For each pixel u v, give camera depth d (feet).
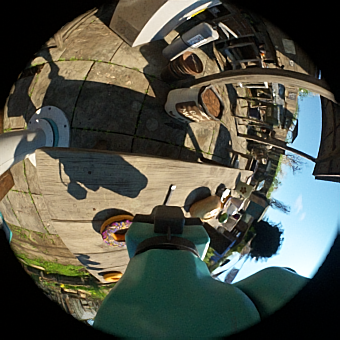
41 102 0.712
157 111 2.993
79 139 1.956
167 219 0.309
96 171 0.467
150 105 2.787
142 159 0.611
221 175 1.346
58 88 0.935
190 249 0.238
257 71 0.965
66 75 0.890
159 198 0.803
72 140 1.831
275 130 13.501
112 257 0.718
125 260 0.850
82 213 0.461
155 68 2.282
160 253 0.191
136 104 2.540
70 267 2.068
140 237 0.282
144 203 0.733
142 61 1.952
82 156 0.396
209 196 1.220
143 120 2.861
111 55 1.350
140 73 2.144
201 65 1.836
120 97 2.196
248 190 1.884
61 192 0.351
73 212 0.419
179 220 0.310
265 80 1.004
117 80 1.907
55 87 0.845
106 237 0.517
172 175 0.798
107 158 0.485
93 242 0.550
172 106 2.670
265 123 4.230
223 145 6.046
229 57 3.620
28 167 0.906
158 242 0.241
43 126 0.905
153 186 0.728
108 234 0.515
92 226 0.523
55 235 1.718
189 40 1.235
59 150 0.307
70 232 0.411
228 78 1.650
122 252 0.776
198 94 1.923
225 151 6.453
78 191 0.423
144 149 3.226
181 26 1.434
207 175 1.107
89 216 0.497
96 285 2.688
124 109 2.410
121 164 0.543
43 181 0.259
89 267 0.556
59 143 1.508
